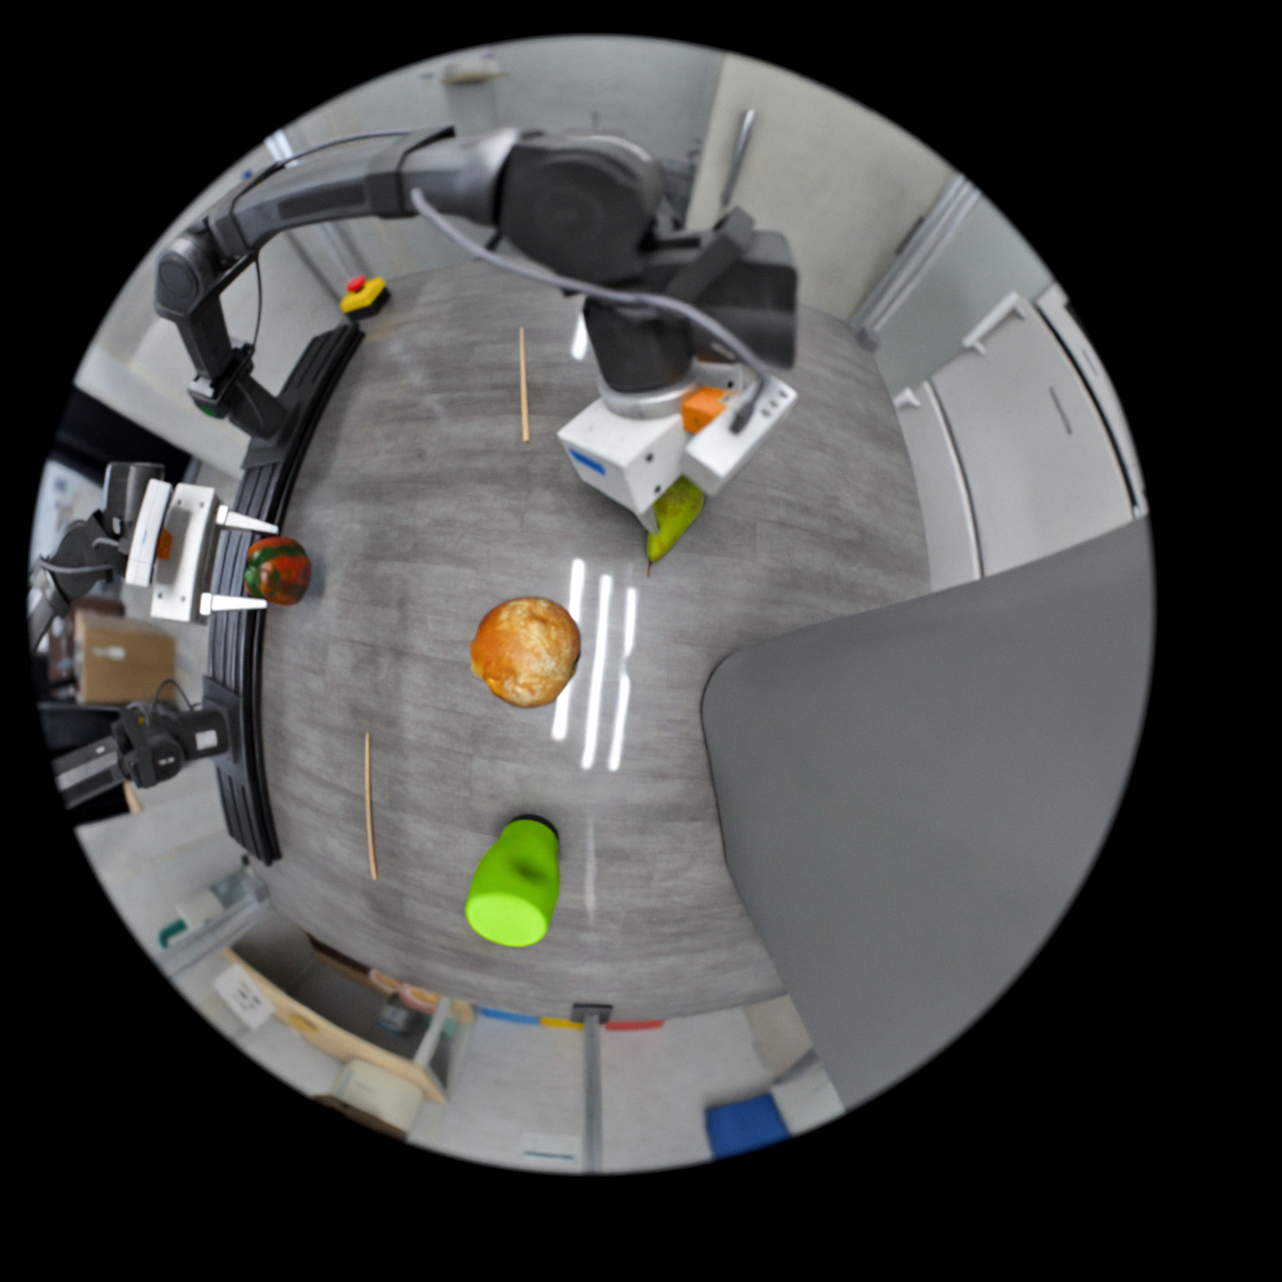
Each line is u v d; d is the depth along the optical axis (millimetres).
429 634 325
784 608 331
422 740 312
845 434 360
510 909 169
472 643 289
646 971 273
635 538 337
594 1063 152
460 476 345
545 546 336
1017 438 199
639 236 74
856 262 444
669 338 133
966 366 263
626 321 128
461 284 393
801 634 240
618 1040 491
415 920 279
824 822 97
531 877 202
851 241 381
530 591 331
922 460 467
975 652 52
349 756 307
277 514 324
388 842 295
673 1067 341
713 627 328
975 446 307
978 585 97
